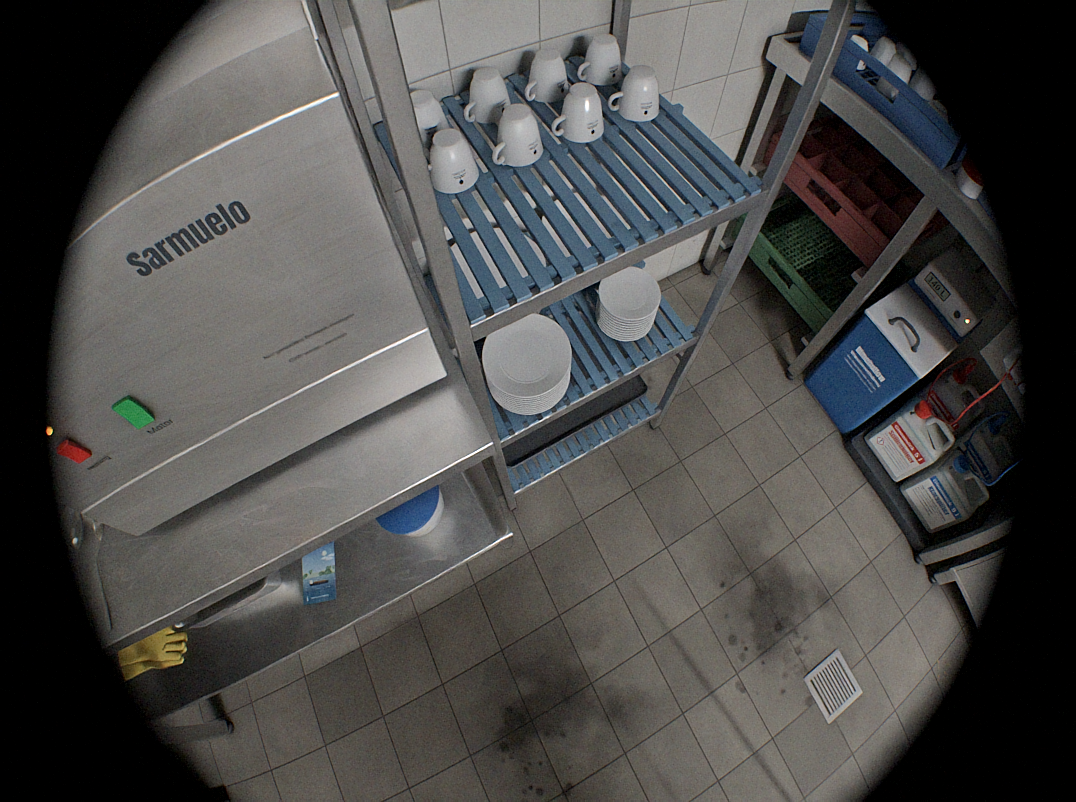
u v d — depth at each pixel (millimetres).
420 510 1111
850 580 1298
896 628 1223
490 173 704
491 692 1215
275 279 366
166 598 514
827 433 1511
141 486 463
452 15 708
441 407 621
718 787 1084
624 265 649
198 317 351
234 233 315
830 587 1293
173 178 260
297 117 278
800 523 1383
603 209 657
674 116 757
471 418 612
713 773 1101
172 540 547
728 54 1052
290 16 308
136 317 317
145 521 513
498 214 659
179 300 330
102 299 287
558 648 1261
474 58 789
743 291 1784
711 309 959
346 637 1284
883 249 1096
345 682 1229
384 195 882
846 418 1458
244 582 545
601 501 1440
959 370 1276
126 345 329
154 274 301
